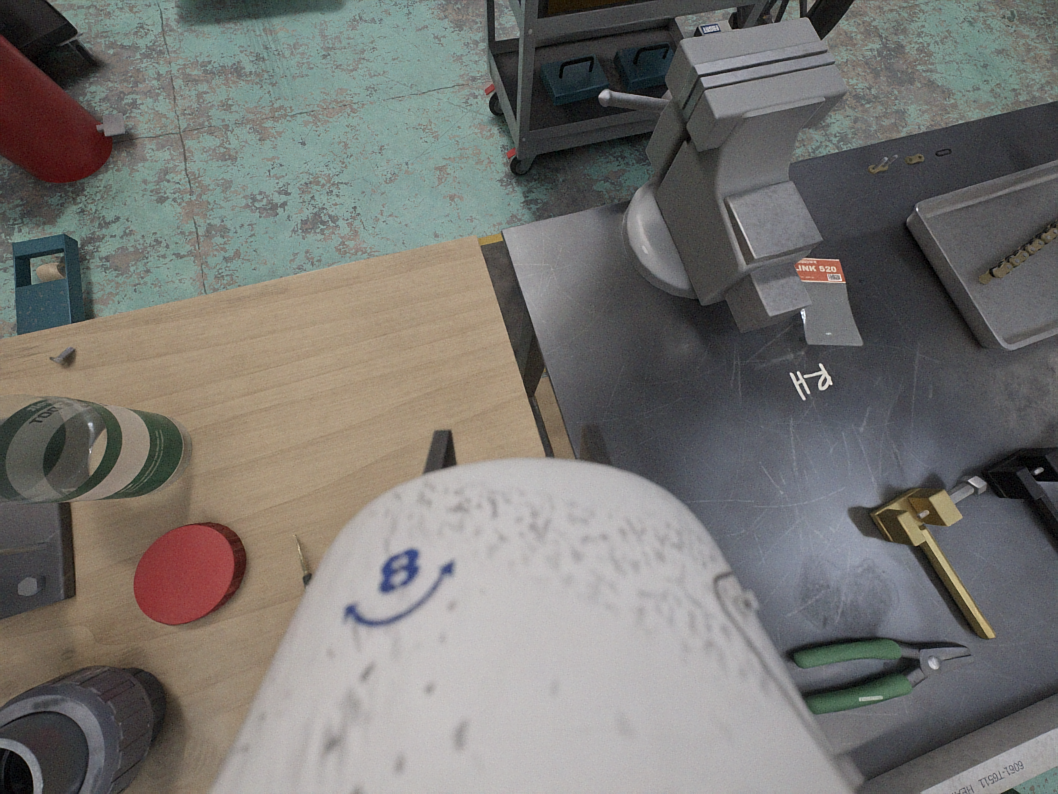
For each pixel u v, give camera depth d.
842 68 1.778
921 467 0.415
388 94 1.561
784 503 0.395
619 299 0.433
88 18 1.533
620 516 0.053
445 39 1.646
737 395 0.418
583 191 1.527
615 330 0.424
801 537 0.388
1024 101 1.812
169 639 0.329
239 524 0.353
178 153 1.431
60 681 0.275
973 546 0.399
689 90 0.312
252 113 1.493
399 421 0.384
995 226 0.490
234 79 1.522
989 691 0.369
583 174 1.545
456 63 1.622
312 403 0.382
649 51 1.397
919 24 1.878
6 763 0.267
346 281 0.414
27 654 0.320
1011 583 0.394
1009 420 0.435
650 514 0.055
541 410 1.111
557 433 1.100
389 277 0.418
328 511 0.361
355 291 0.412
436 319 0.412
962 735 0.359
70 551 0.336
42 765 0.238
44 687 0.270
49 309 1.189
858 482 0.406
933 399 0.434
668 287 0.430
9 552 0.304
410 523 0.053
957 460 0.419
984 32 1.897
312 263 1.374
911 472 0.412
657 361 0.420
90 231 1.339
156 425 0.332
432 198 1.469
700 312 0.437
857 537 0.392
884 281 0.464
